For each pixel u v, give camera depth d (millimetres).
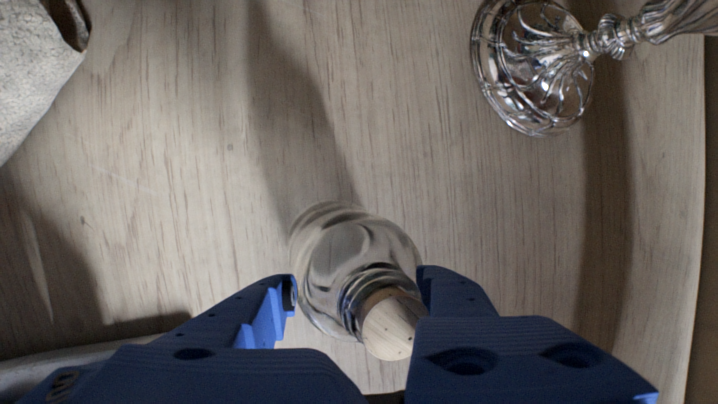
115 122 152
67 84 144
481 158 190
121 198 156
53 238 150
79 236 153
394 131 180
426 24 177
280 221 173
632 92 210
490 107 189
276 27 163
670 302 241
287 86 167
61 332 154
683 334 251
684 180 231
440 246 190
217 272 169
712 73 229
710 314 248
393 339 81
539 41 168
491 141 190
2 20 105
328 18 167
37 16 109
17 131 129
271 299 89
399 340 81
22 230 145
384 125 178
